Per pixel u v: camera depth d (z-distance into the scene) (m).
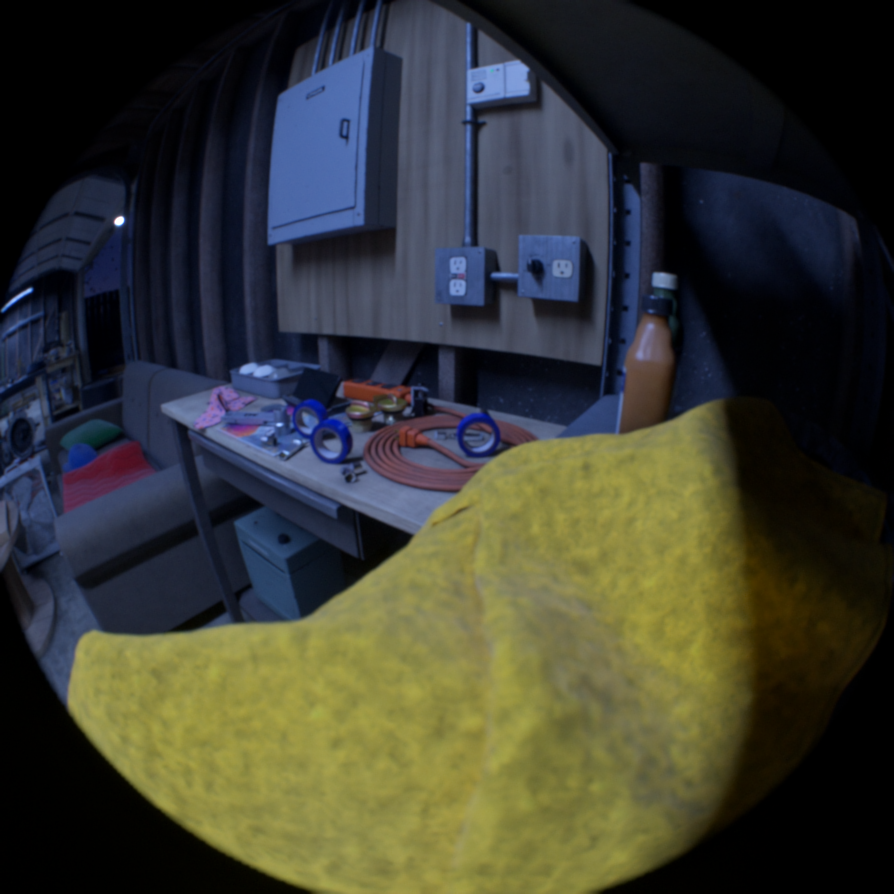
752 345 0.612
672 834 0.069
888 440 0.375
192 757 0.105
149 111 1.303
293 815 0.094
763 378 0.617
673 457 0.212
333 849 0.081
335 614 0.176
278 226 0.895
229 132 1.228
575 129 0.565
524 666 0.127
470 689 0.130
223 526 1.283
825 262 0.467
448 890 0.059
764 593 0.141
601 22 0.168
